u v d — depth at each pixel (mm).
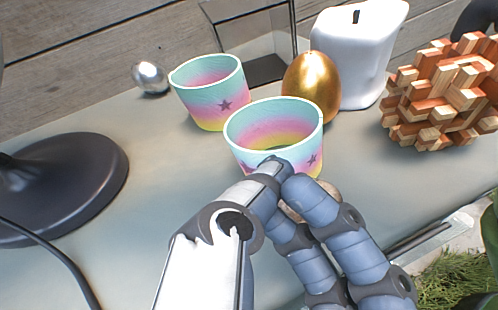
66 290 173
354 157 194
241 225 60
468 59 146
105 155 220
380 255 82
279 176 90
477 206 868
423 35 803
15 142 298
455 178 169
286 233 97
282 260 158
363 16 186
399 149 191
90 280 174
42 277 182
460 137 166
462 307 651
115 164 214
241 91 214
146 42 467
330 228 86
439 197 163
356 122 216
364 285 82
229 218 58
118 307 159
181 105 280
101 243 191
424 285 759
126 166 227
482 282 749
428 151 185
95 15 404
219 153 224
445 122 145
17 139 301
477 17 412
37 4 365
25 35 385
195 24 481
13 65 408
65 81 458
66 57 431
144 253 179
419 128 161
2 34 373
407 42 795
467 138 163
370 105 225
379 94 220
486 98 141
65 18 390
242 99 220
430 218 161
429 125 161
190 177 214
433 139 160
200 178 211
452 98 140
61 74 447
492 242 97
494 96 134
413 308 73
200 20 479
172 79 212
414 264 798
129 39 451
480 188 165
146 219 196
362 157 193
